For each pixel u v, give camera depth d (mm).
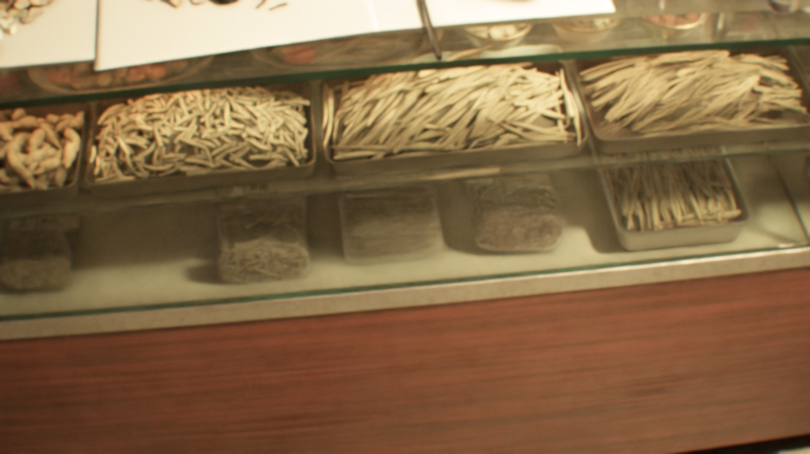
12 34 1531
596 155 1854
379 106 1607
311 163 1582
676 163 1814
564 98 1653
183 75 1741
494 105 1603
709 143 1627
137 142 1583
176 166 1579
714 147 1885
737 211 1767
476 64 1632
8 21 1546
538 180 1875
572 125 1662
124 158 1588
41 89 1732
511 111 1613
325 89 1691
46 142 1633
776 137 1630
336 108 1665
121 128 1618
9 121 1696
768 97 1637
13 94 1999
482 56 2071
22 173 1576
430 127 1595
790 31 2033
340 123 1641
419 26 1508
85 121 1660
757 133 1618
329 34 1501
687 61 1649
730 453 2161
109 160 1597
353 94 1653
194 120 1588
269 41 1496
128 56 1484
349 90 1722
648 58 1736
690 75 1636
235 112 1601
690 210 1769
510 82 1616
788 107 1634
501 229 1743
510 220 1736
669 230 1734
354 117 1624
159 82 1730
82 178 1875
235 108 1597
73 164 1620
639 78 1658
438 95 1587
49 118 1660
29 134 1630
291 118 1631
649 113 1634
